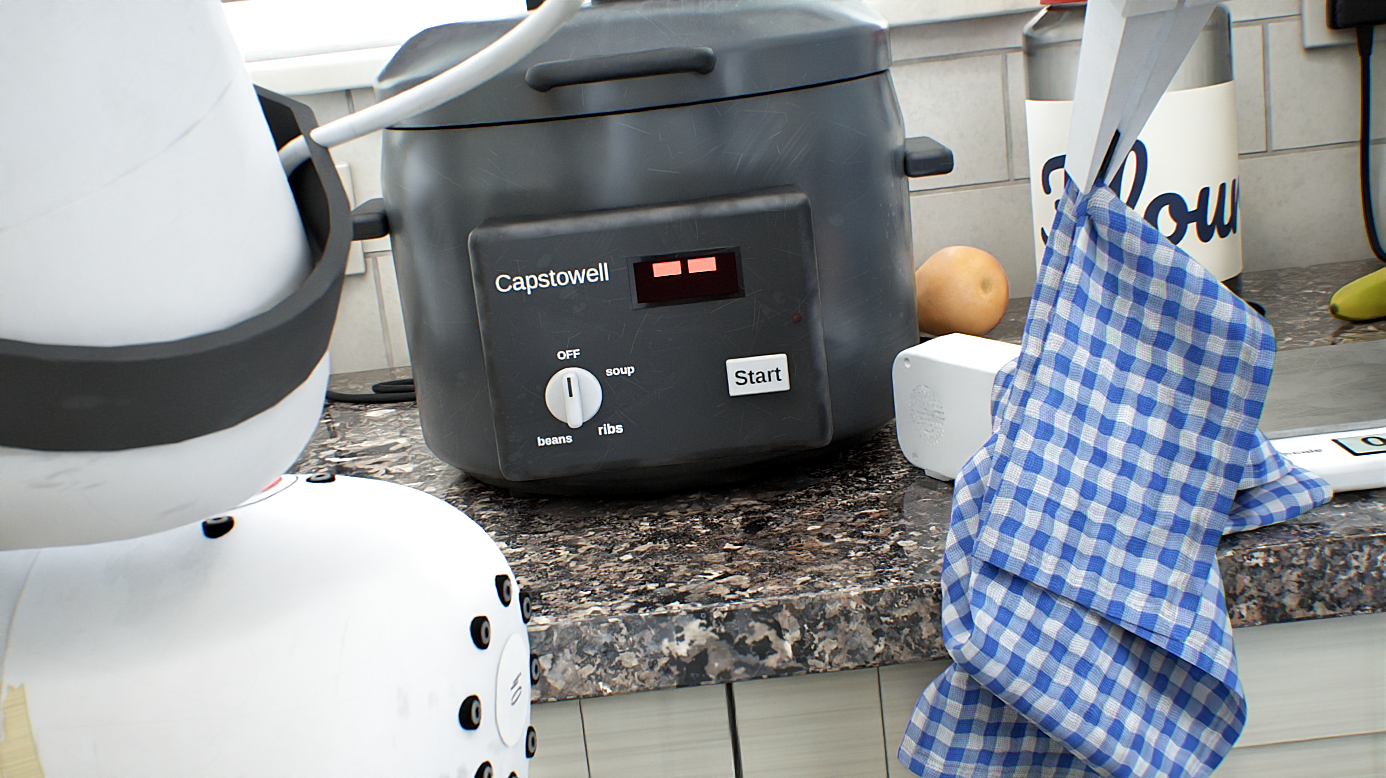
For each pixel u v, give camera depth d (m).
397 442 1.099
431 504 0.361
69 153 0.253
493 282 0.830
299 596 0.329
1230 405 0.711
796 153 0.861
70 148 0.253
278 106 0.329
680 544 0.830
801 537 0.819
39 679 0.331
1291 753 0.801
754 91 0.849
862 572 0.762
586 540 0.853
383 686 0.326
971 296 1.168
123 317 0.269
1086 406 0.720
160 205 0.267
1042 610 0.718
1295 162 1.314
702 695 0.784
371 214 0.952
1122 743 0.730
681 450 0.851
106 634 0.331
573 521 0.887
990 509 0.715
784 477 0.922
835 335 0.894
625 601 0.759
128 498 0.287
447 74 0.290
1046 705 0.718
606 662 0.748
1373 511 0.765
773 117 0.856
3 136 0.247
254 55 1.452
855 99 0.894
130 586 0.336
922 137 1.020
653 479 0.884
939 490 0.868
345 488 0.356
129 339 0.271
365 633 0.327
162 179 0.266
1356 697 0.788
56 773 0.329
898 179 0.936
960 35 1.290
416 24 1.448
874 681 0.784
